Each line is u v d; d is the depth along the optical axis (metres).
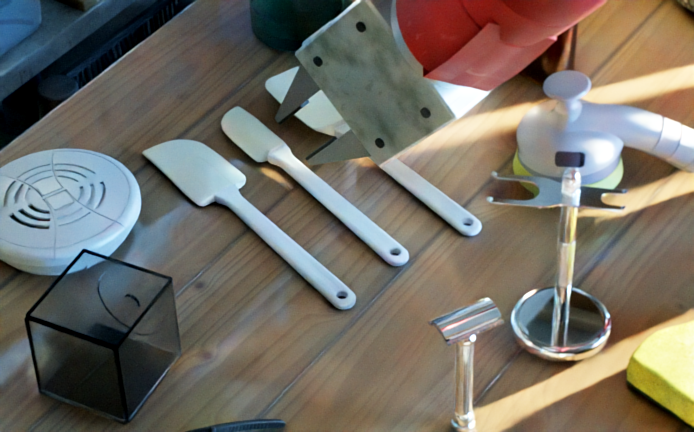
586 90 1.305
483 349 1.251
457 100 0.901
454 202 1.366
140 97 1.517
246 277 1.329
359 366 1.248
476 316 1.126
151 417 1.225
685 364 1.188
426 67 0.880
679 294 1.279
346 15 0.914
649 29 1.537
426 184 1.384
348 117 0.966
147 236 1.375
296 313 1.295
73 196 1.360
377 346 1.262
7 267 1.359
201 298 1.315
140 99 1.515
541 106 1.356
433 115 0.909
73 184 1.372
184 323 1.296
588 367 1.230
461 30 0.846
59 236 1.329
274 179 1.417
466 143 1.434
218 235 1.369
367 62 0.924
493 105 1.470
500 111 1.463
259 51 1.557
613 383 1.216
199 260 1.348
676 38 1.524
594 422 1.190
